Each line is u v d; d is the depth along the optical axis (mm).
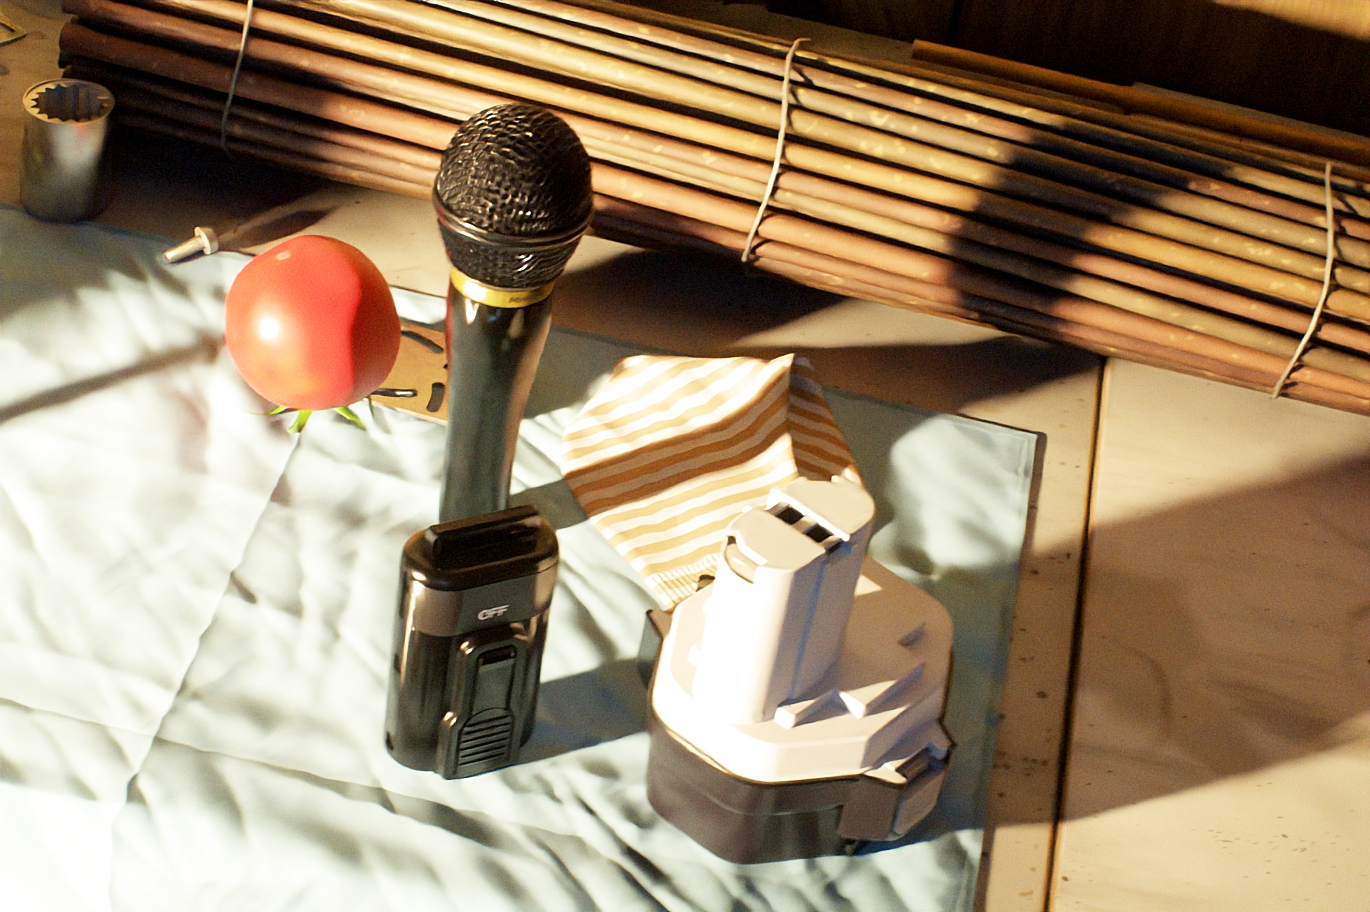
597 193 1056
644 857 831
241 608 891
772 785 806
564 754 862
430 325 1030
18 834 812
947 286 1034
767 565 770
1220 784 889
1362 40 1225
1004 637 939
